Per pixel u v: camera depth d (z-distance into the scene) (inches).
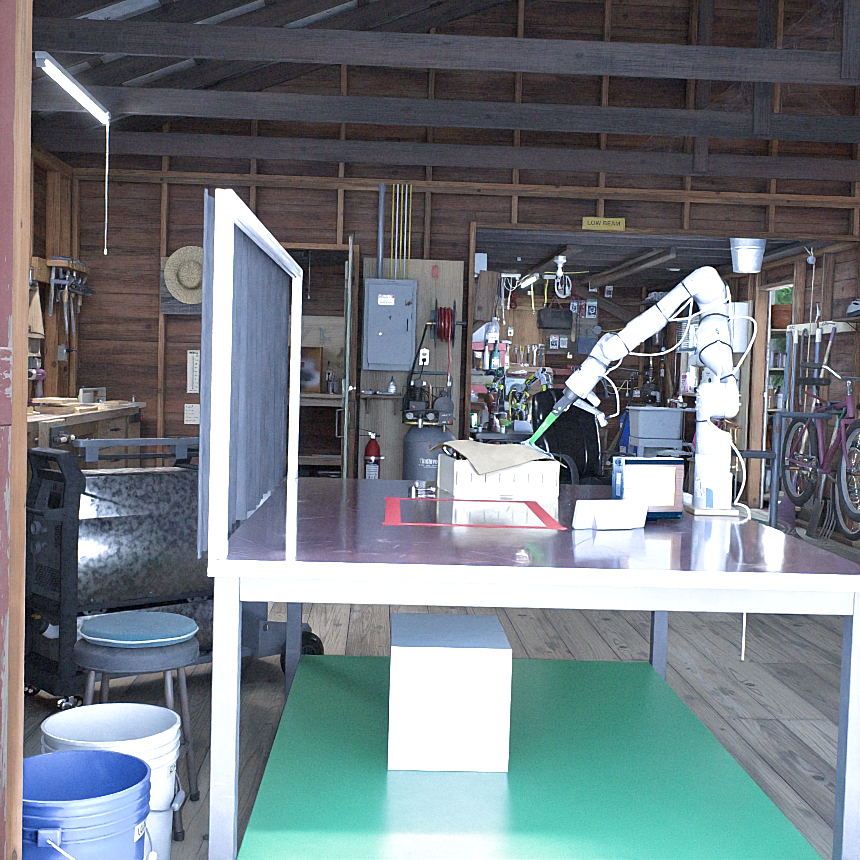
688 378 516.01
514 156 298.52
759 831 95.49
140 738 98.04
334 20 296.26
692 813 99.02
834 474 315.51
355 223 325.26
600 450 303.88
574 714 127.01
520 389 373.26
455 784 104.29
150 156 321.81
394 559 86.21
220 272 82.90
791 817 123.94
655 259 406.44
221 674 84.61
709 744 117.94
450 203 326.18
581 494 138.03
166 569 159.52
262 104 247.87
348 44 200.84
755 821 97.64
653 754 114.27
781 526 366.27
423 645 107.78
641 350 565.02
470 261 323.72
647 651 197.31
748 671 185.82
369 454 319.75
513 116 250.36
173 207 322.81
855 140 253.92
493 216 326.89
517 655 191.87
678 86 327.35
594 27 325.47
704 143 299.73
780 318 428.83
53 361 308.42
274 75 318.35
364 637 201.49
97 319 323.48
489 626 116.75
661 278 507.90
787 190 330.17
